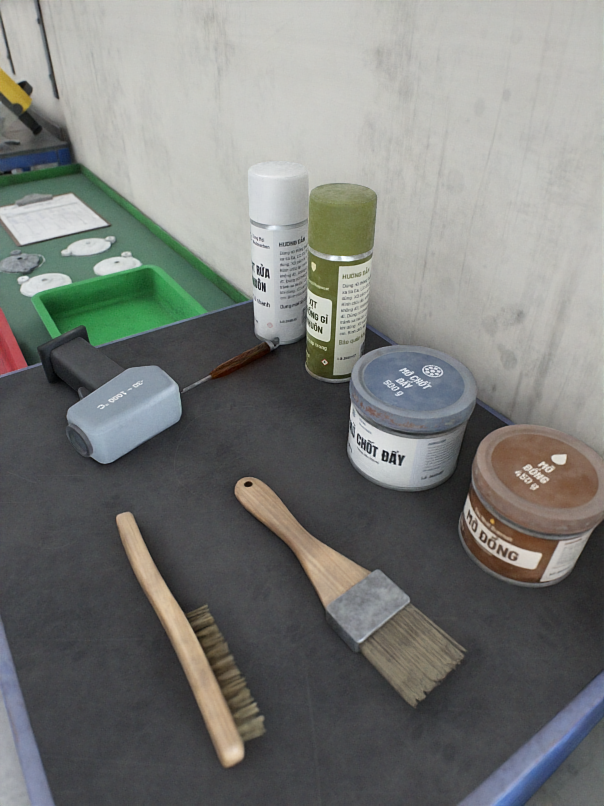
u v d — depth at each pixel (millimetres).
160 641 375
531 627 385
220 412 570
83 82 1409
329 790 305
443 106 509
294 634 380
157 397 518
